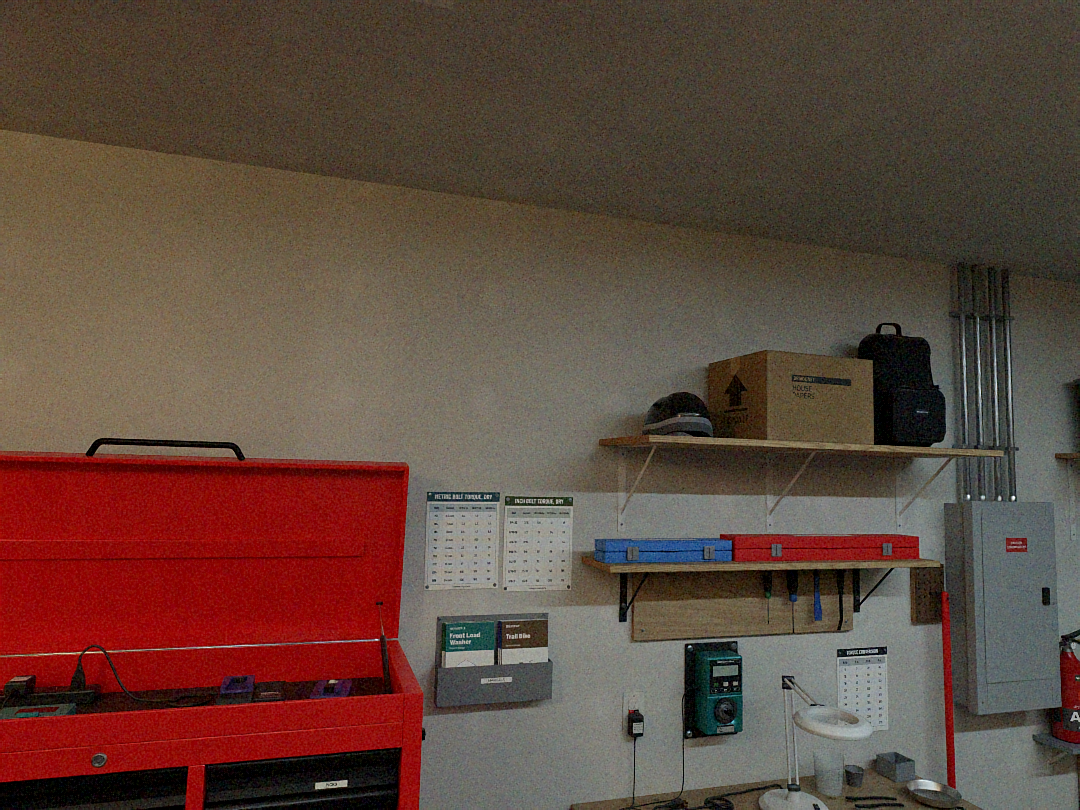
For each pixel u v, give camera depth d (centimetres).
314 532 188.2
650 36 133.9
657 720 219.4
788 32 131.6
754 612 230.3
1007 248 248.9
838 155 181.0
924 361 236.9
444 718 200.2
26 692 155.8
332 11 129.1
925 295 265.0
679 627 222.0
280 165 196.1
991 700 242.8
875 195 205.7
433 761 198.4
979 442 261.7
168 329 187.0
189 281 189.4
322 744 139.7
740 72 145.0
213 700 165.4
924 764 248.0
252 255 194.8
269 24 133.4
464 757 201.0
